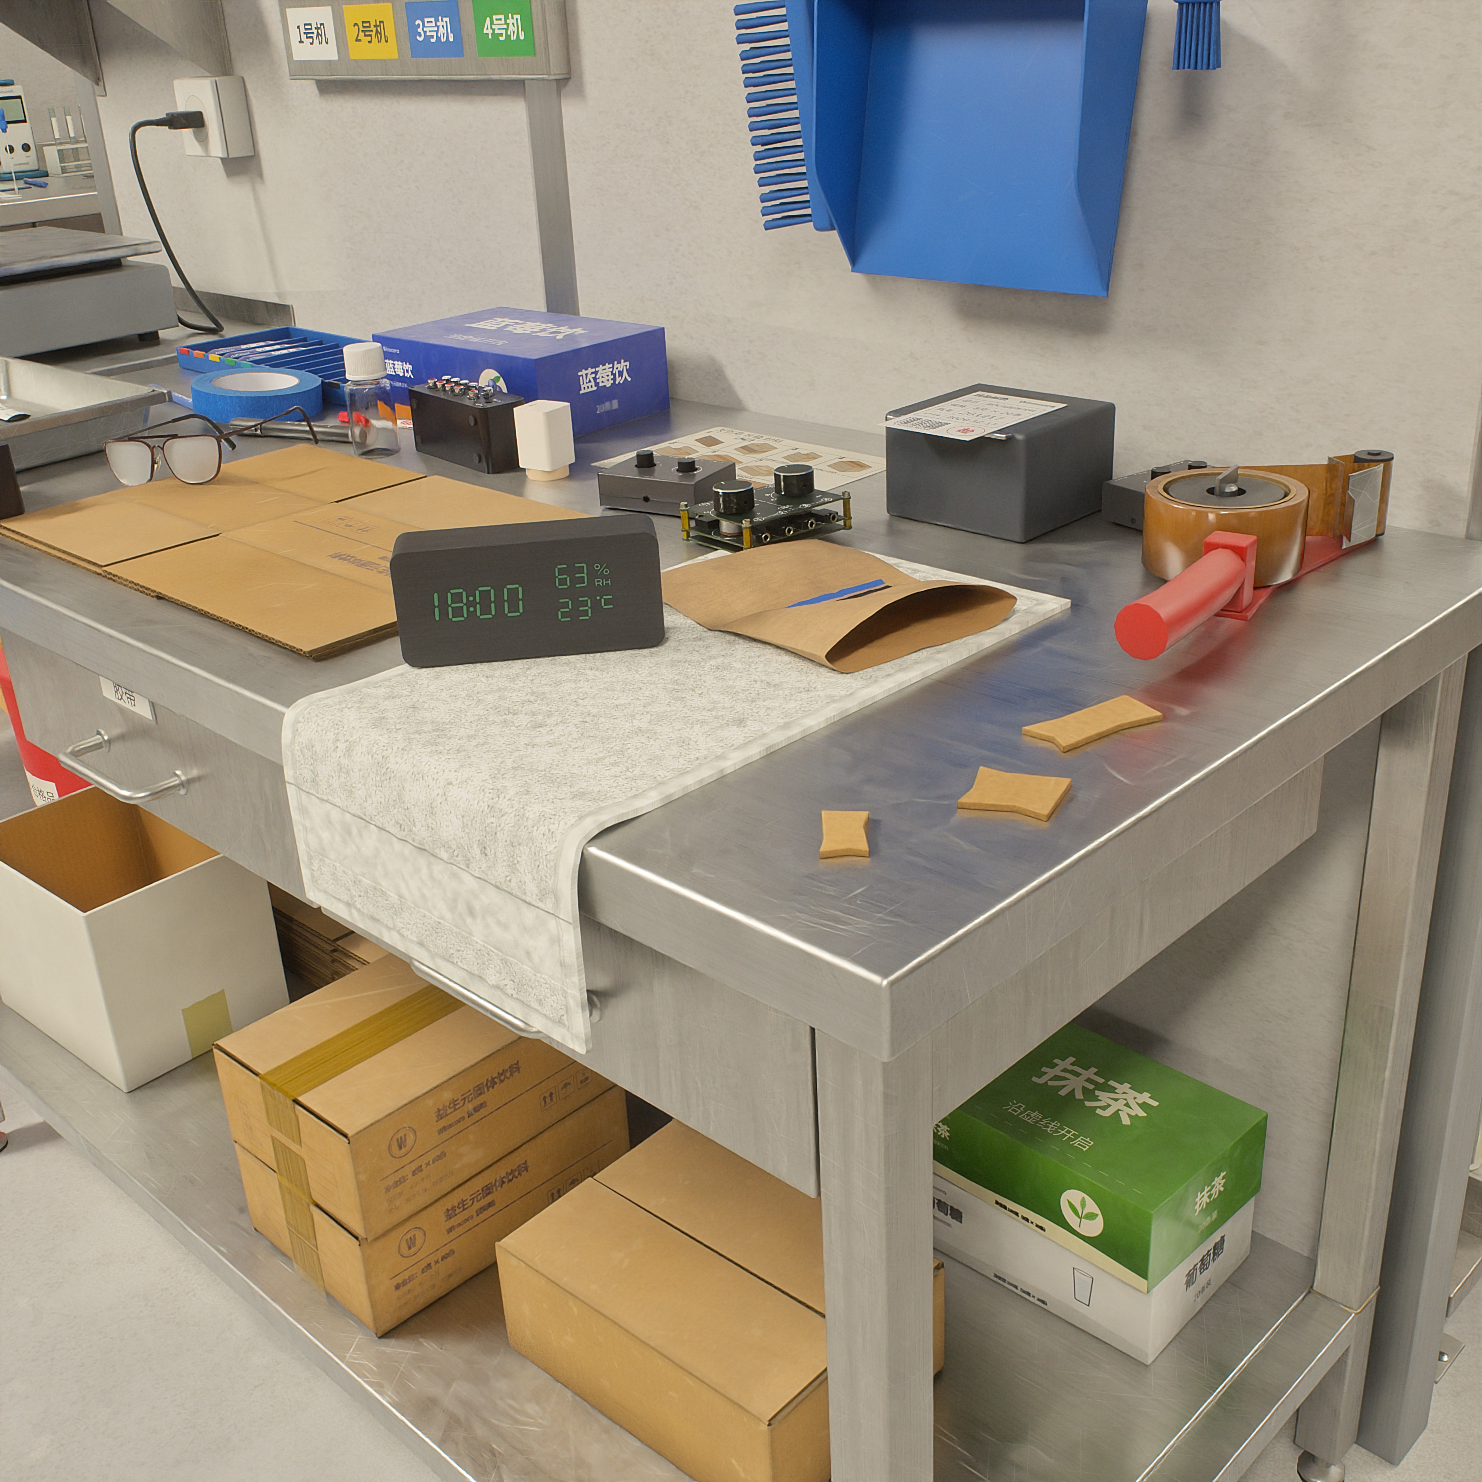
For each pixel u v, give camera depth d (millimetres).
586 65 1508
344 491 1294
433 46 1602
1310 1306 1289
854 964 653
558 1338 1229
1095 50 1056
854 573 1044
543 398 1407
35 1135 1893
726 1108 797
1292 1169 1361
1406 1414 1364
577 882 768
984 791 775
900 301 1347
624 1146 1454
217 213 2033
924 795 784
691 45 1412
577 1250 1233
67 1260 1700
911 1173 742
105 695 1163
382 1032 1337
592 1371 1211
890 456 1170
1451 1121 1242
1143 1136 1250
